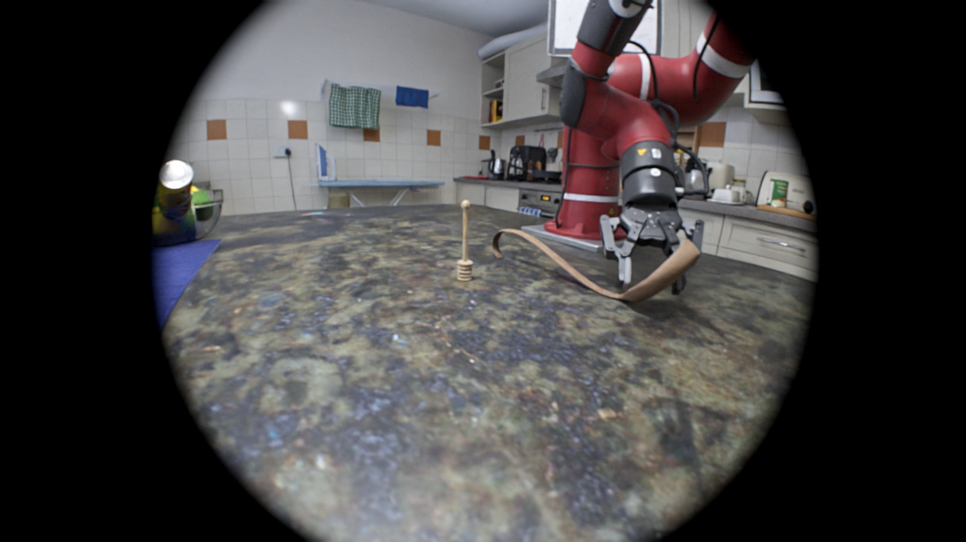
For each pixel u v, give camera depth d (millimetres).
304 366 214
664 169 396
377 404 184
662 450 153
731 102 1379
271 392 184
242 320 270
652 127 428
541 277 433
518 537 111
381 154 2621
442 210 1118
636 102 443
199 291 324
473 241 640
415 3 2248
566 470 144
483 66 2922
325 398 185
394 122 2611
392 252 531
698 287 412
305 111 2194
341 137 2399
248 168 2070
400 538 107
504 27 2676
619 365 234
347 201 1387
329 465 138
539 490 133
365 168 2575
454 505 125
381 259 488
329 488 126
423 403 188
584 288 397
